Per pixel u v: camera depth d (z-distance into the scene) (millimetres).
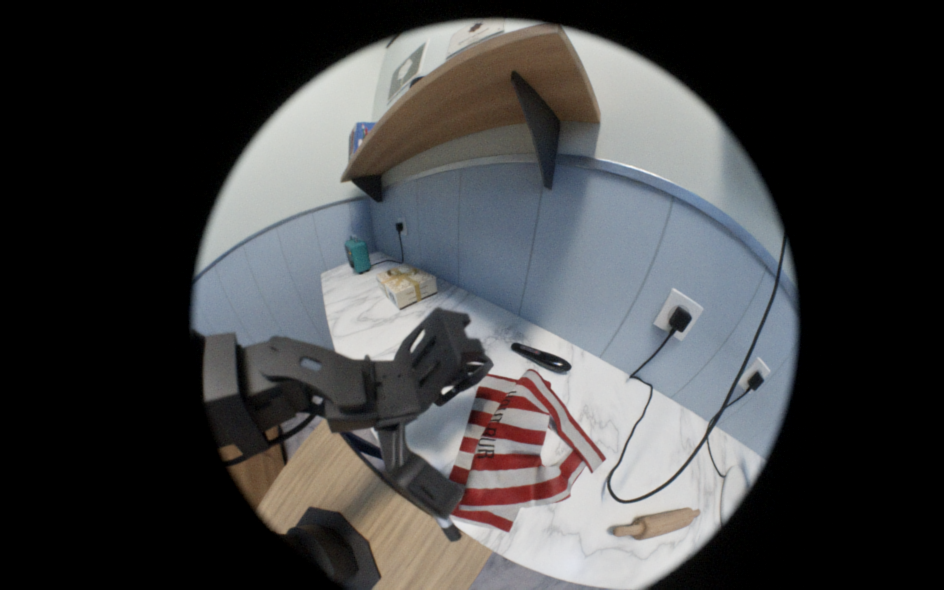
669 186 125
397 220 654
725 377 144
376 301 481
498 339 399
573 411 266
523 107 106
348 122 297
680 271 182
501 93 106
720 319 142
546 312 420
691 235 140
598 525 103
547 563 68
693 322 186
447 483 76
